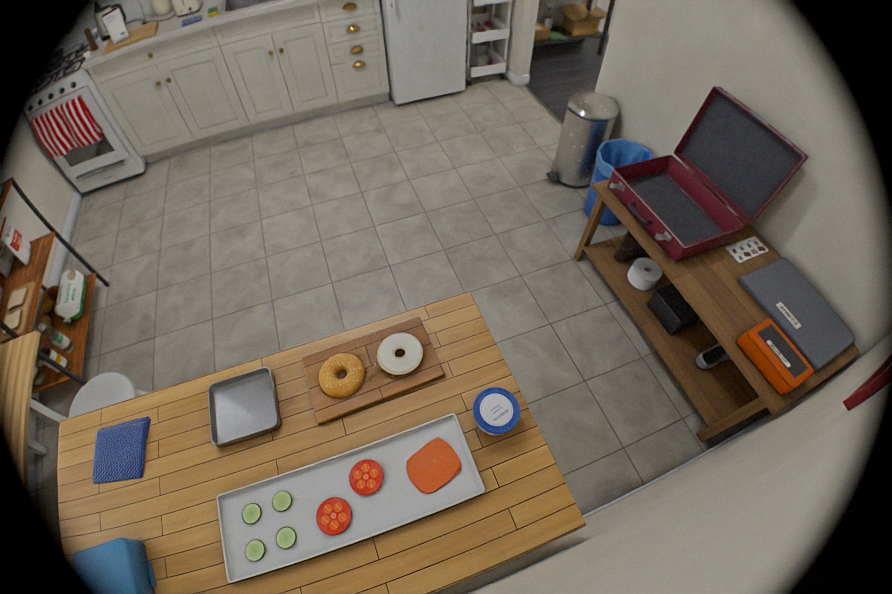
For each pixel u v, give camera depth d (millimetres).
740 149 1532
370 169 2737
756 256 1586
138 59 2263
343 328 2025
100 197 2686
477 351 947
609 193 1806
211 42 2372
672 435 1683
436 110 3144
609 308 2064
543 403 1786
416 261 2266
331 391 865
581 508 1534
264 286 2185
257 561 699
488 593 586
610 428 1713
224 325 2046
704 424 1703
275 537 724
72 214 2540
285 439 836
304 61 2710
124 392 1365
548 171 2693
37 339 1163
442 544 721
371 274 2219
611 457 1643
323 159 2814
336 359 904
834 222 1328
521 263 2244
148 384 1857
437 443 821
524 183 2627
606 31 3517
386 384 890
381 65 2928
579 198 2538
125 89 2366
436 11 2656
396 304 2102
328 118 3117
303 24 2505
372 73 2961
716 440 1659
